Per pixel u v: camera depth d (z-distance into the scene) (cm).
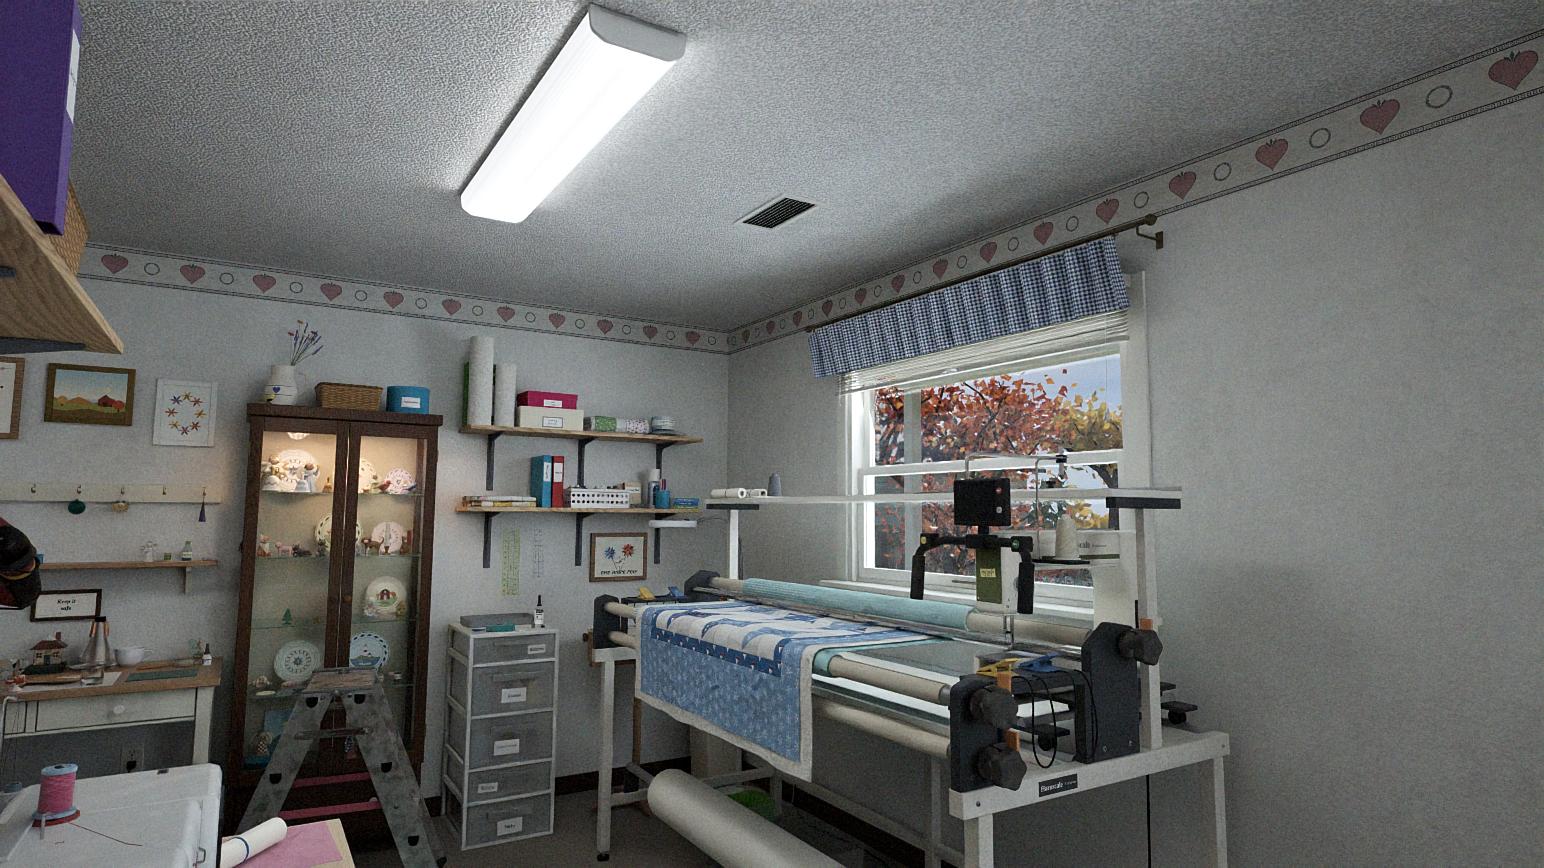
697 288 387.2
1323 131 212.1
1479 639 180.0
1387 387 197.2
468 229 308.7
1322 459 208.2
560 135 216.2
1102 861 253.9
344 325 370.6
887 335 332.0
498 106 215.1
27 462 311.6
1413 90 195.9
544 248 330.3
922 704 241.8
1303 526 211.1
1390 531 195.0
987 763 164.9
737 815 261.4
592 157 245.5
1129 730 190.7
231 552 342.5
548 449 414.0
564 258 343.0
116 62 195.2
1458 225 187.2
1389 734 193.0
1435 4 169.6
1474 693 180.2
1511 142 180.1
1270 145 223.2
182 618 332.4
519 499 381.0
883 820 307.9
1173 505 205.8
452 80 202.3
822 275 364.7
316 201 281.9
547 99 199.6
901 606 251.3
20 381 310.8
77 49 89.3
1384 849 192.6
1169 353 244.6
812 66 194.8
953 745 165.5
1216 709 227.1
